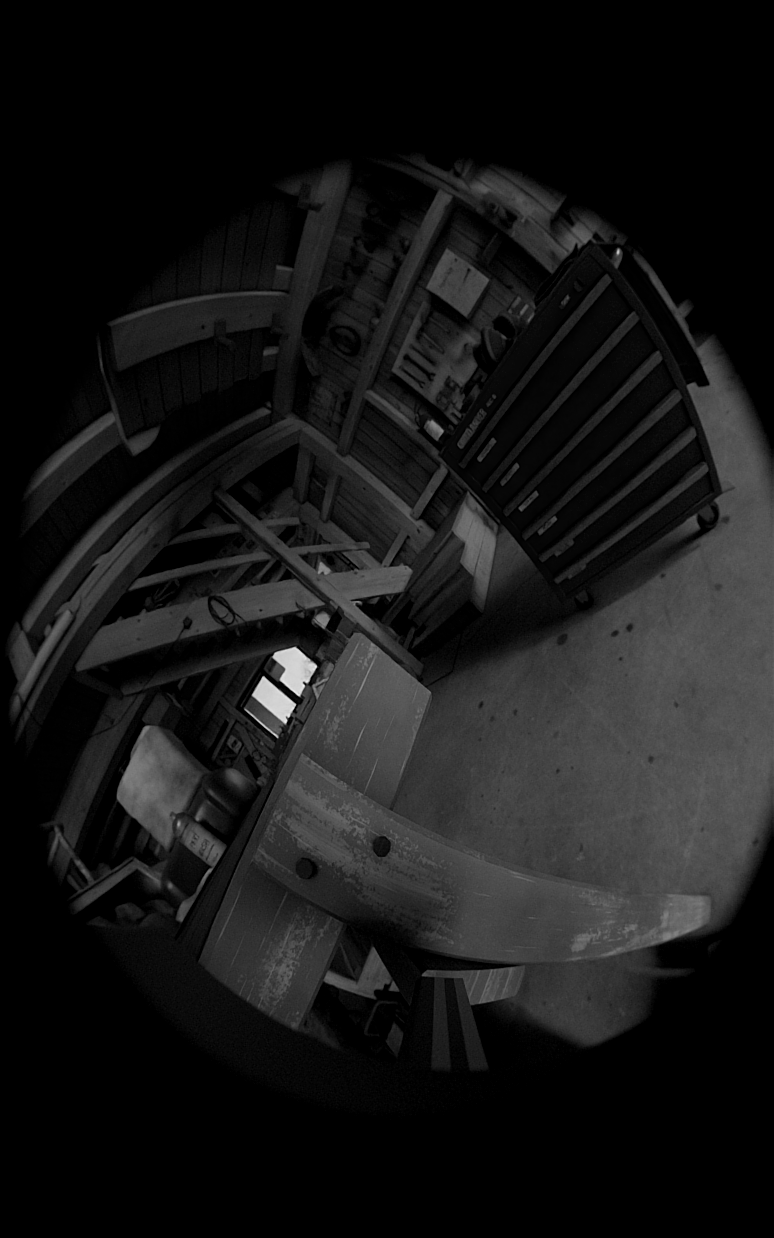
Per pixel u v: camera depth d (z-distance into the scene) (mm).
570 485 594
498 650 1416
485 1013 341
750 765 159
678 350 205
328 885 76
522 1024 260
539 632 1139
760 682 179
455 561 2037
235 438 2195
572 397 428
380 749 141
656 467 384
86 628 906
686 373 235
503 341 442
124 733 1496
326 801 90
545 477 619
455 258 924
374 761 137
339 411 2431
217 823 478
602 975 221
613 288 186
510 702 1093
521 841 652
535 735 855
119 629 1169
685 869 208
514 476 667
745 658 230
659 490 427
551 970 318
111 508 1141
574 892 99
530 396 485
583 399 415
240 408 2151
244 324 761
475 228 732
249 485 3172
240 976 60
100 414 638
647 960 167
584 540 676
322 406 2431
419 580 2605
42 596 613
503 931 83
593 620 831
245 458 2019
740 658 244
